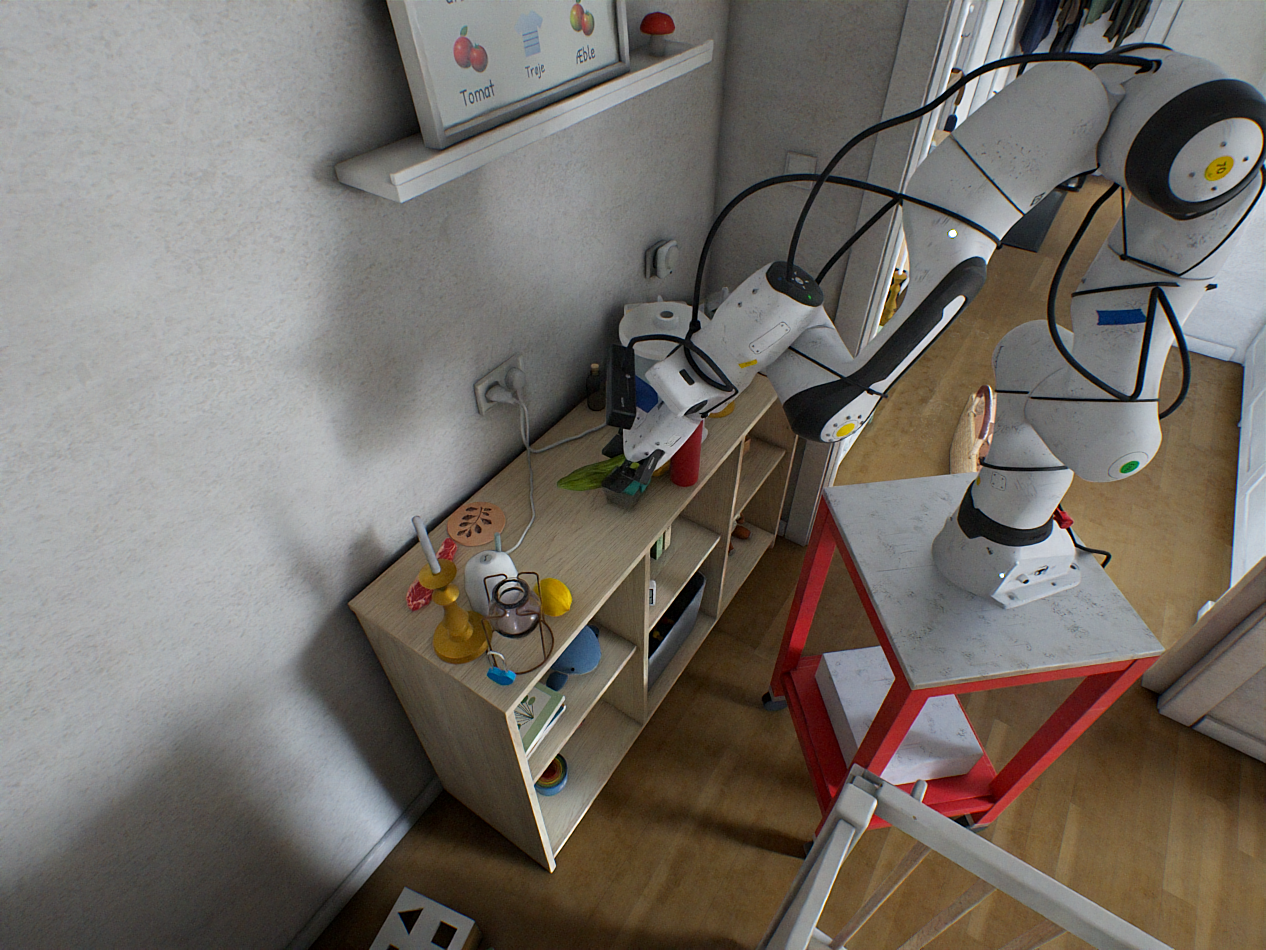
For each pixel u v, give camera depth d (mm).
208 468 809
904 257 2093
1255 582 1487
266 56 687
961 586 1068
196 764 972
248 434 836
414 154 815
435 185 794
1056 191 4091
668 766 1661
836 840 723
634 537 1181
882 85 1284
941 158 671
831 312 1624
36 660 731
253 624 959
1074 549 1050
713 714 1756
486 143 833
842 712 1437
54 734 779
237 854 1120
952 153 662
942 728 1402
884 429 2550
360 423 978
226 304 751
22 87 546
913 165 1359
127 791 892
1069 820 1582
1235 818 1589
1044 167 634
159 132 636
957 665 975
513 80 893
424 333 1013
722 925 1429
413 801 1542
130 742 867
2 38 526
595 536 1181
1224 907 1461
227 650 939
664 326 1185
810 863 857
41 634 724
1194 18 3650
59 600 726
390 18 779
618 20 1007
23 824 791
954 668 972
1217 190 591
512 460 1339
